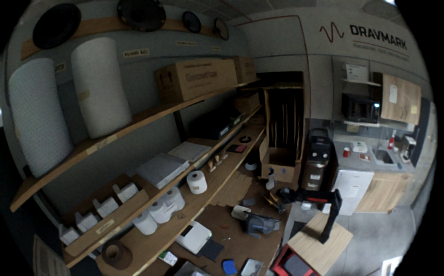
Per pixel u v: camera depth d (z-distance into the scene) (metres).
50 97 0.192
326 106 1.462
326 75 1.297
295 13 1.123
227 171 0.944
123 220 0.360
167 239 0.530
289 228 1.487
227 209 1.098
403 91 0.410
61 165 0.209
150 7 0.494
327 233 0.523
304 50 1.327
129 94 0.616
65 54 0.299
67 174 0.377
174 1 0.895
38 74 0.132
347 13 0.661
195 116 1.026
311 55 1.304
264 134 1.613
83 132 0.446
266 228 0.767
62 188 0.347
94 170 0.493
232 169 0.953
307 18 1.070
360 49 0.804
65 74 0.329
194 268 0.604
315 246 0.573
